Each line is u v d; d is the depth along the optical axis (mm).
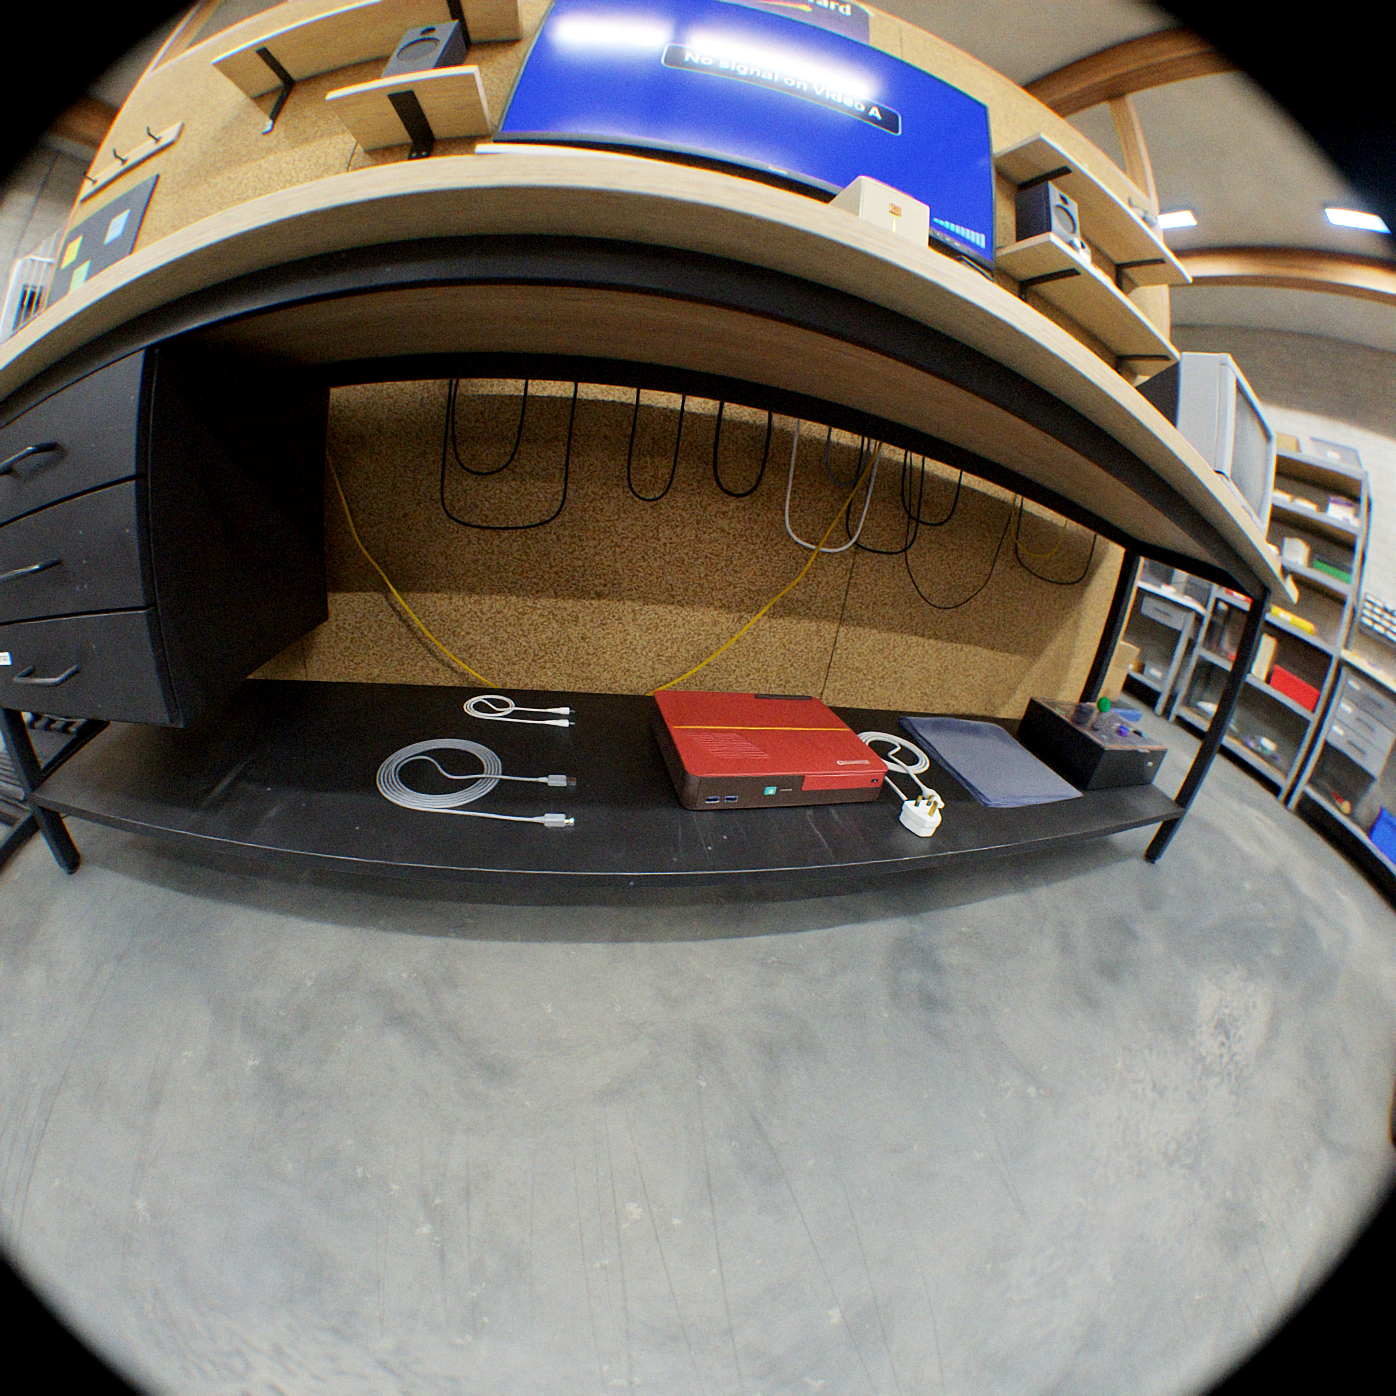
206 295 184
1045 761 890
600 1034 483
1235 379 345
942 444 745
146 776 441
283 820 459
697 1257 264
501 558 834
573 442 764
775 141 453
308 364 509
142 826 373
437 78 243
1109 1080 384
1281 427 1079
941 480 883
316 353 464
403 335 460
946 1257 235
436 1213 261
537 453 762
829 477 856
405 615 844
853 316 300
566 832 543
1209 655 1808
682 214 212
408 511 762
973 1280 202
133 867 463
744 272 276
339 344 448
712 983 568
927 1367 122
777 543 902
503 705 800
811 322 301
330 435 665
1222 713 669
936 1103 410
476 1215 271
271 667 826
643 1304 216
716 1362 162
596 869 497
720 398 672
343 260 214
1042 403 345
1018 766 836
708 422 782
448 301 365
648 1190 325
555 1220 284
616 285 274
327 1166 262
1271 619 1341
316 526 612
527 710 788
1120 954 595
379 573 799
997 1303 167
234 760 529
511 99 349
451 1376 112
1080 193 427
